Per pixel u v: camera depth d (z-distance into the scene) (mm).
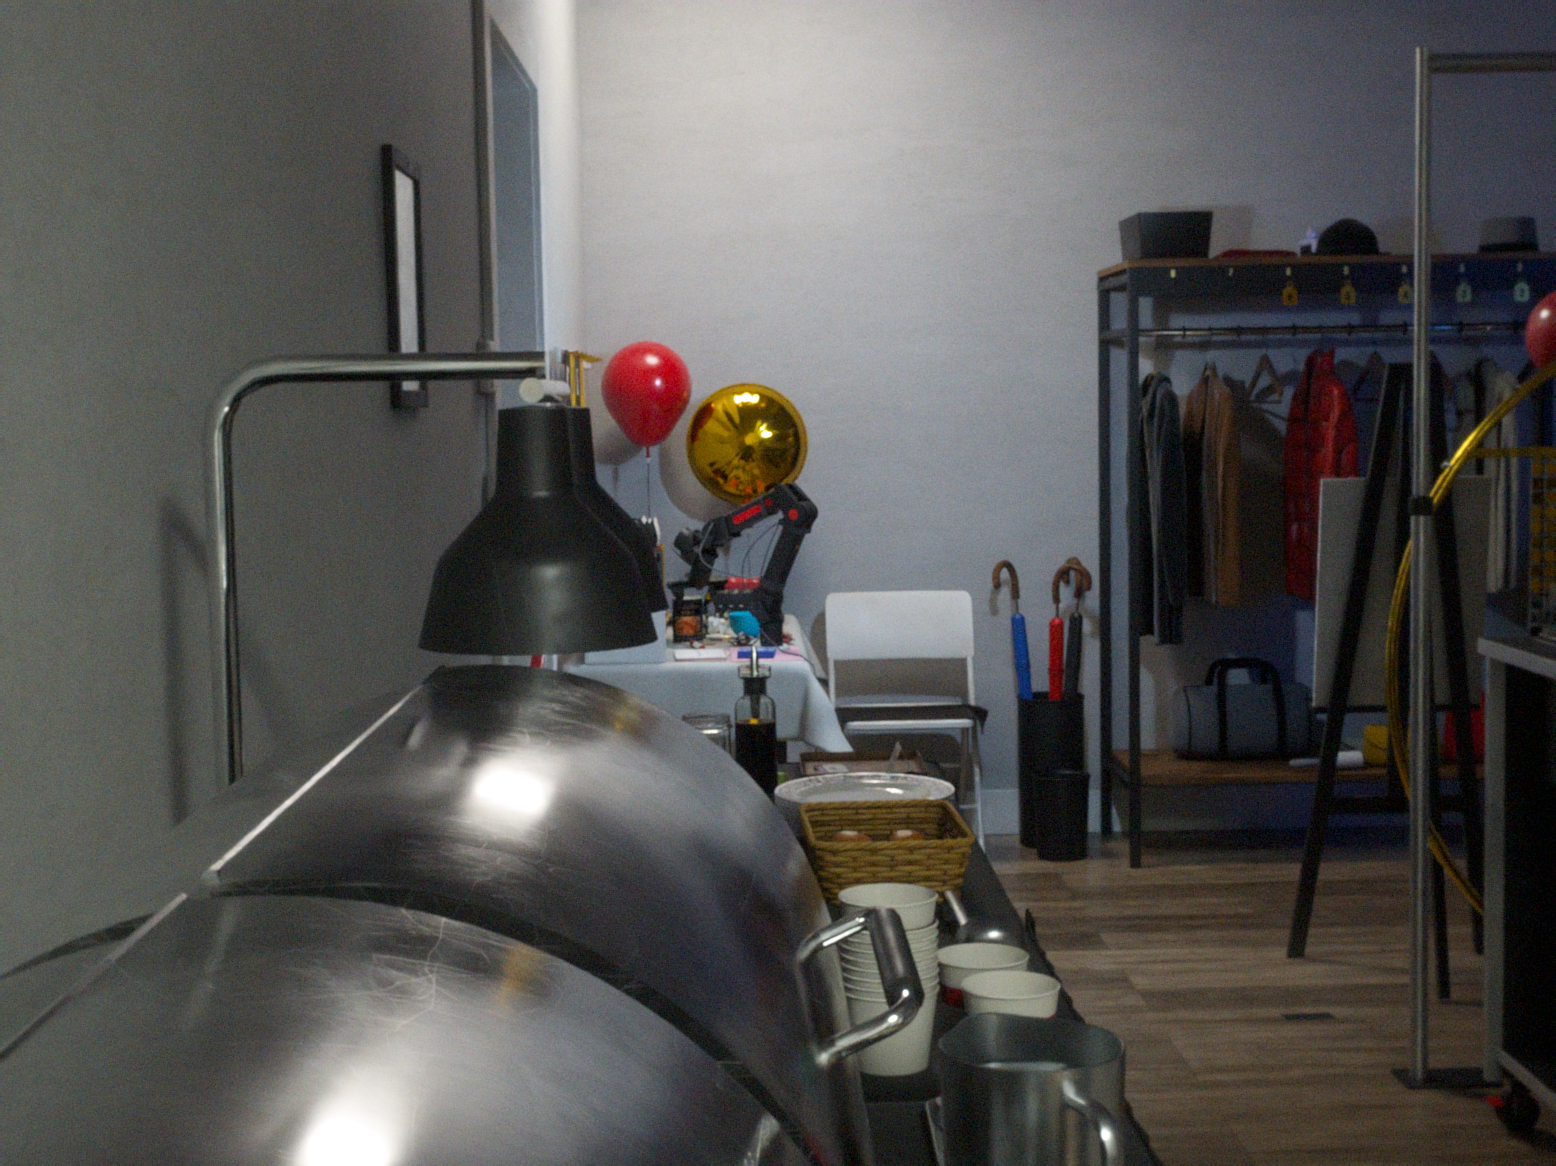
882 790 3233
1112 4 6715
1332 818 6920
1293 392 6709
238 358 2050
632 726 1251
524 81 4916
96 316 1600
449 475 3516
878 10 6702
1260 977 5161
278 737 2193
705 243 6749
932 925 2043
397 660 2953
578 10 6684
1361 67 6746
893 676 6870
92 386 1587
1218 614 6874
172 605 1796
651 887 899
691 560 5683
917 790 3211
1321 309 6803
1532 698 4003
